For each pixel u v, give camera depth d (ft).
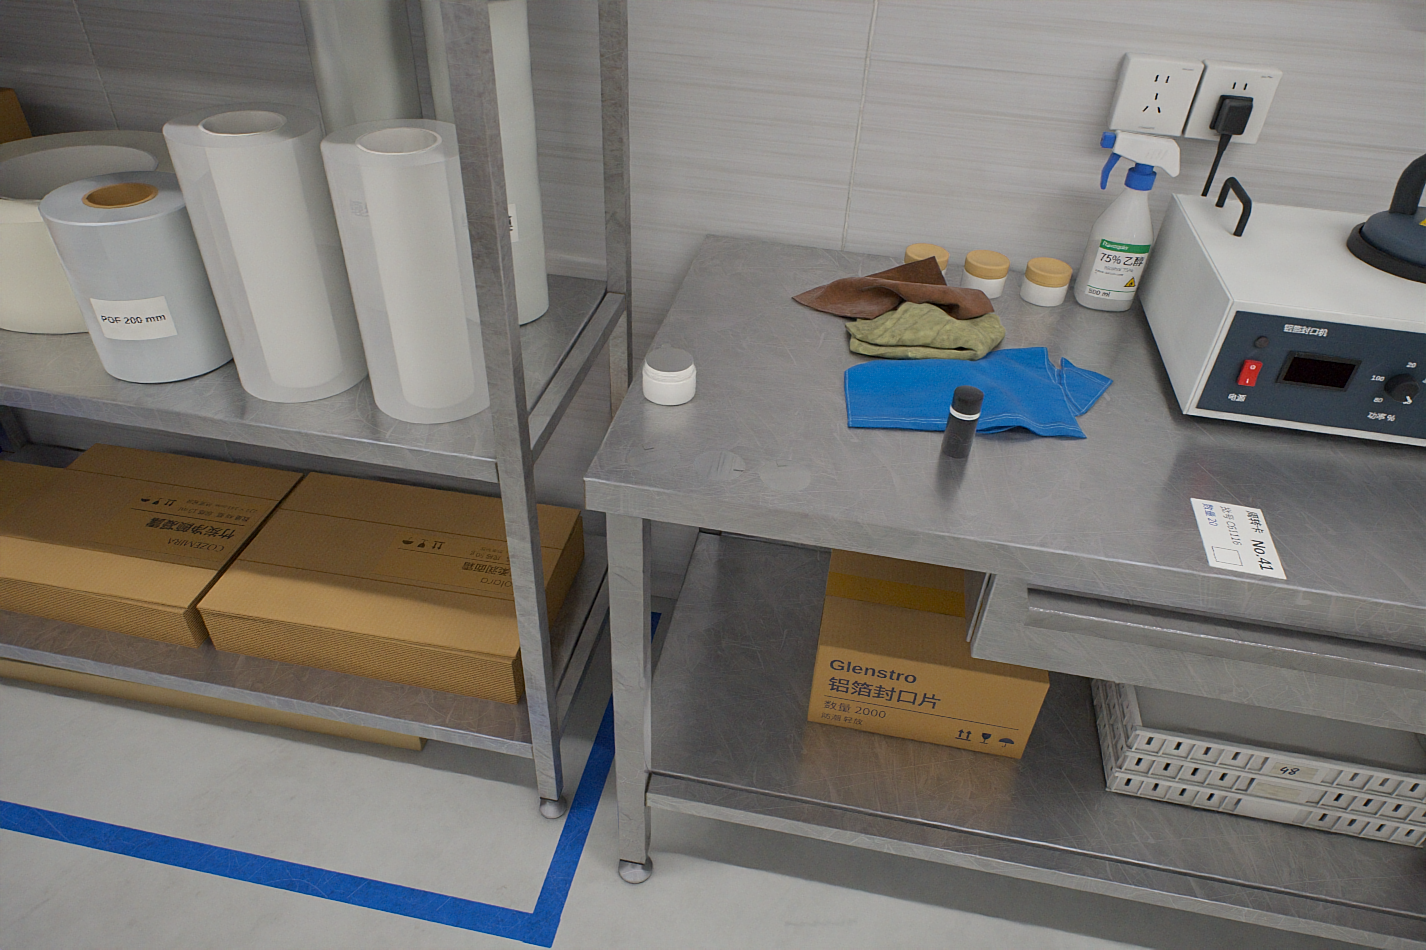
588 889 4.427
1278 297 3.104
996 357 3.570
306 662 4.674
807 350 3.657
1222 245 3.431
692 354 3.590
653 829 4.689
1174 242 3.718
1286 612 2.765
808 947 4.261
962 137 4.089
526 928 4.264
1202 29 3.683
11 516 5.045
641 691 3.615
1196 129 3.796
